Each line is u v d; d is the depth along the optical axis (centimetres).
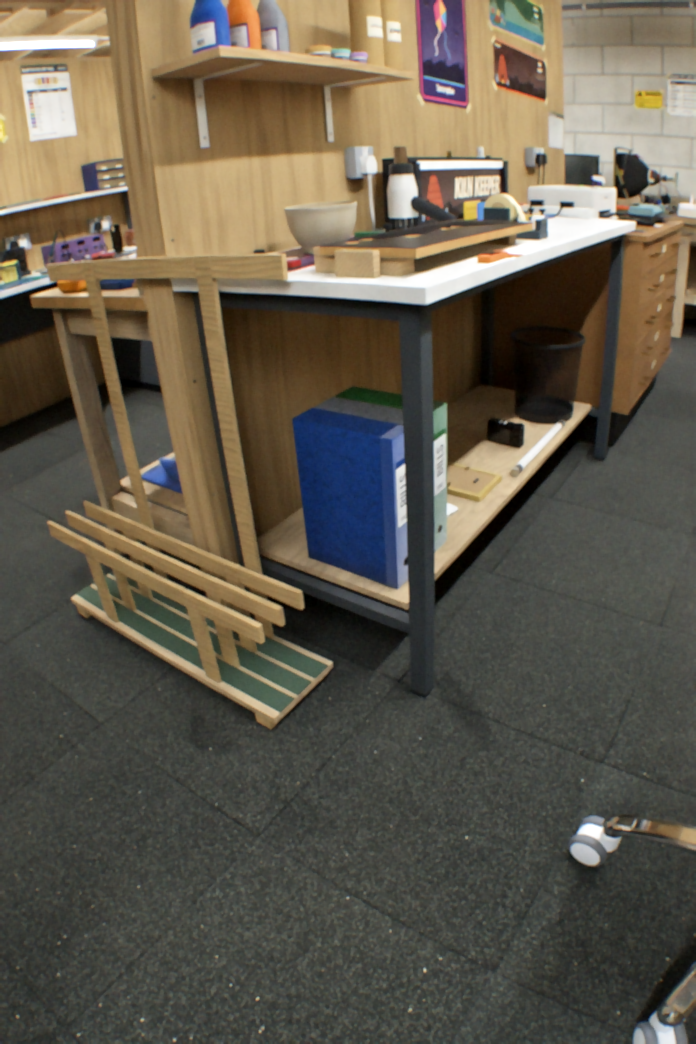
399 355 204.3
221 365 121.0
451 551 153.2
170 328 130.4
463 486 177.6
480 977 86.2
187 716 140.6
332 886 103.0
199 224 125.6
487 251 125.5
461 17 182.1
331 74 125.8
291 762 128.2
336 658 155.2
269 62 104.7
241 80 121.5
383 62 131.7
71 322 162.6
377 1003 83.8
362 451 129.1
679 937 86.5
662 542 187.6
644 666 143.6
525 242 138.6
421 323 99.8
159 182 114.1
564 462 238.4
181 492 186.0
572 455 243.3
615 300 206.7
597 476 227.2
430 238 108.1
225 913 98.7
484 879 101.9
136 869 106.2
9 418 324.2
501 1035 77.4
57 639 166.0
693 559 178.5
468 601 170.9
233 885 103.6
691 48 340.7
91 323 157.0
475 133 209.2
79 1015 80.8
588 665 145.9
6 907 97.2
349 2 123.7
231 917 98.0
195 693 147.0
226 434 129.5
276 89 130.3
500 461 193.2
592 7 357.6
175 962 90.3
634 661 145.3
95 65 296.0
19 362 320.3
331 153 152.0
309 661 147.5
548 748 126.1
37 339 325.6
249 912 98.9
